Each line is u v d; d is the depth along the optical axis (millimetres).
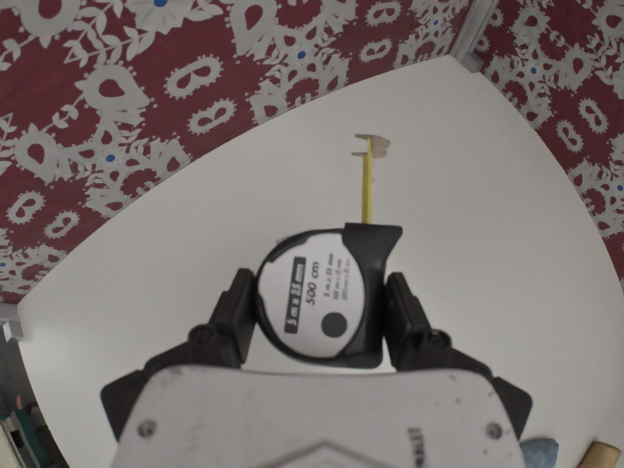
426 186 295
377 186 294
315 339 114
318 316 118
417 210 286
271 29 200
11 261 190
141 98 186
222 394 54
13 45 64
